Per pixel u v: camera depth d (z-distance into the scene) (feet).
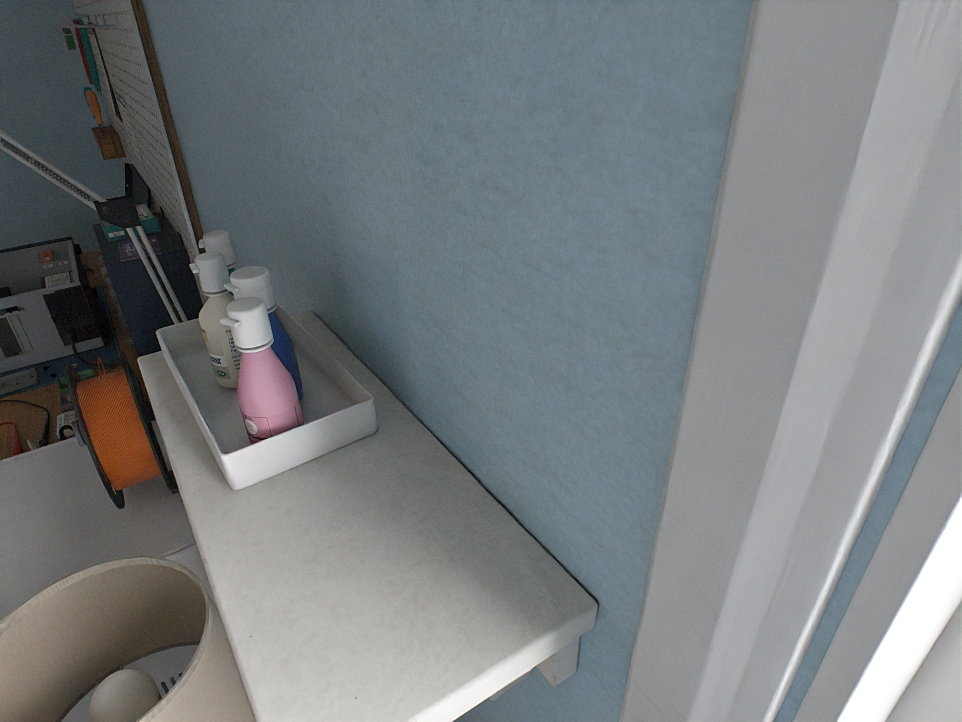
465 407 1.208
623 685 1.015
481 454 1.213
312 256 1.798
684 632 0.742
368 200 1.302
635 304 0.713
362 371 1.636
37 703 2.073
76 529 2.612
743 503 0.596
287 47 1.435
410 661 0.911
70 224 7.236
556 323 0.859
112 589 2.149
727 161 0.503
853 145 0.411
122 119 5.247
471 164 0.918
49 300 4.859
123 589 2.170
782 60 0.433
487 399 1.115
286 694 0.871
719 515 0.630
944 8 0.353
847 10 0.388
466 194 0.957
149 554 2.481
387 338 1.467
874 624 0.567
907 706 0.932
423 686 0.876
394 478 1.264
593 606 0.987
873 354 0.462
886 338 0.451
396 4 0.957
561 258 0.804
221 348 1.483
